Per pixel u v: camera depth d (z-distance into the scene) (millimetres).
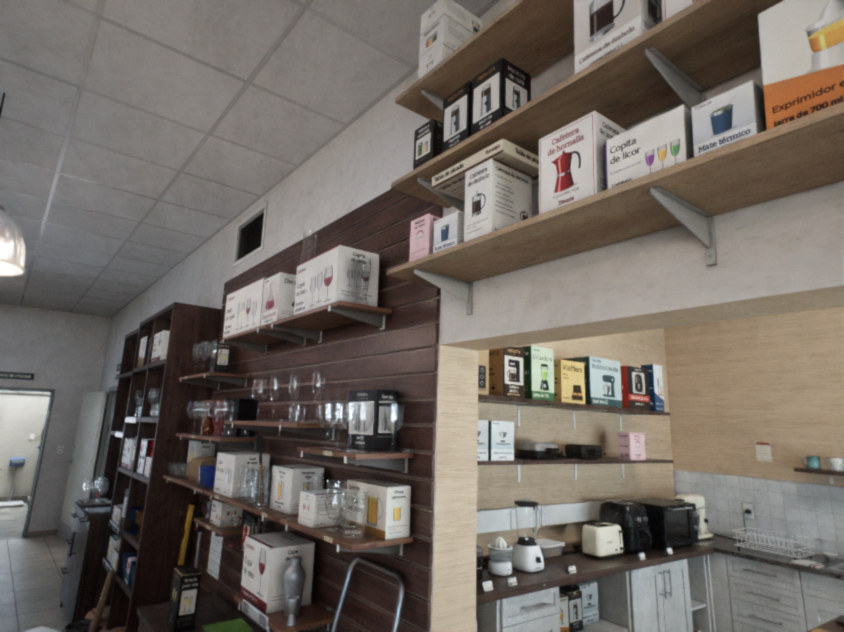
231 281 3994
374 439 1976
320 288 2256
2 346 7825
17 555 6757
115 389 7316
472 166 1556
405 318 2130
